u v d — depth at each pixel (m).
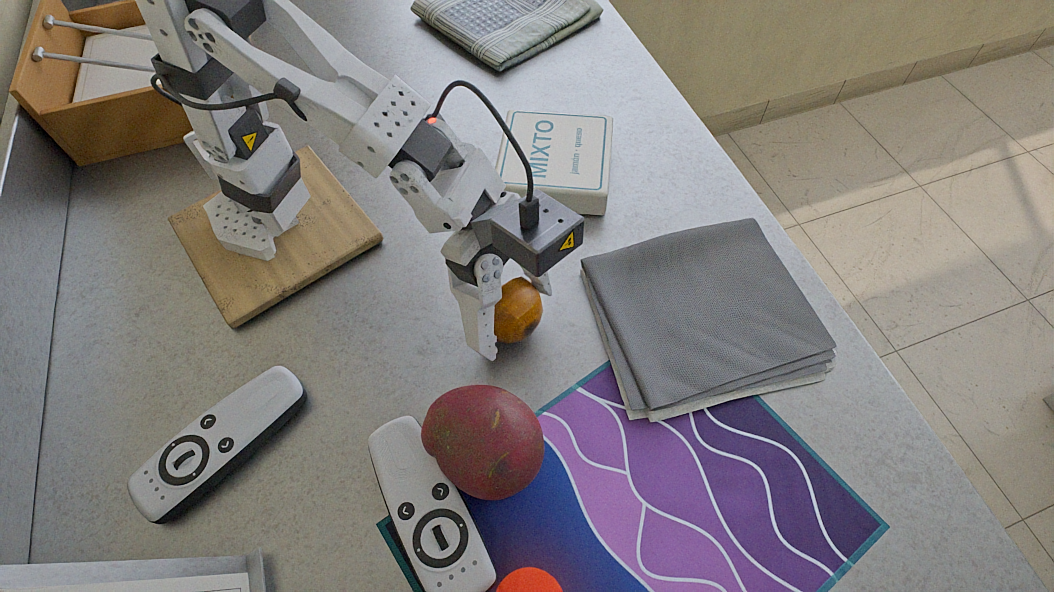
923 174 1.770
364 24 0.724
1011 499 1.245
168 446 0.411
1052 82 1.999
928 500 0.400
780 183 1.760
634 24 1.411
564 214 0.343
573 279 0.507
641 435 0.429
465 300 0.419
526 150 0.549
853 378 0.451
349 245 0.516
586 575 0.379
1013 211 1.684
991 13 1.842
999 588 0.368
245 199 0.446
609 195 0.559
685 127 0.608
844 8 1.605
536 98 0.638
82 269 0.526
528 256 0.332
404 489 0.391
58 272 0.521
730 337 0.463
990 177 1.758
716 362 0.450
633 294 0.487
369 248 0.531
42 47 0.571
